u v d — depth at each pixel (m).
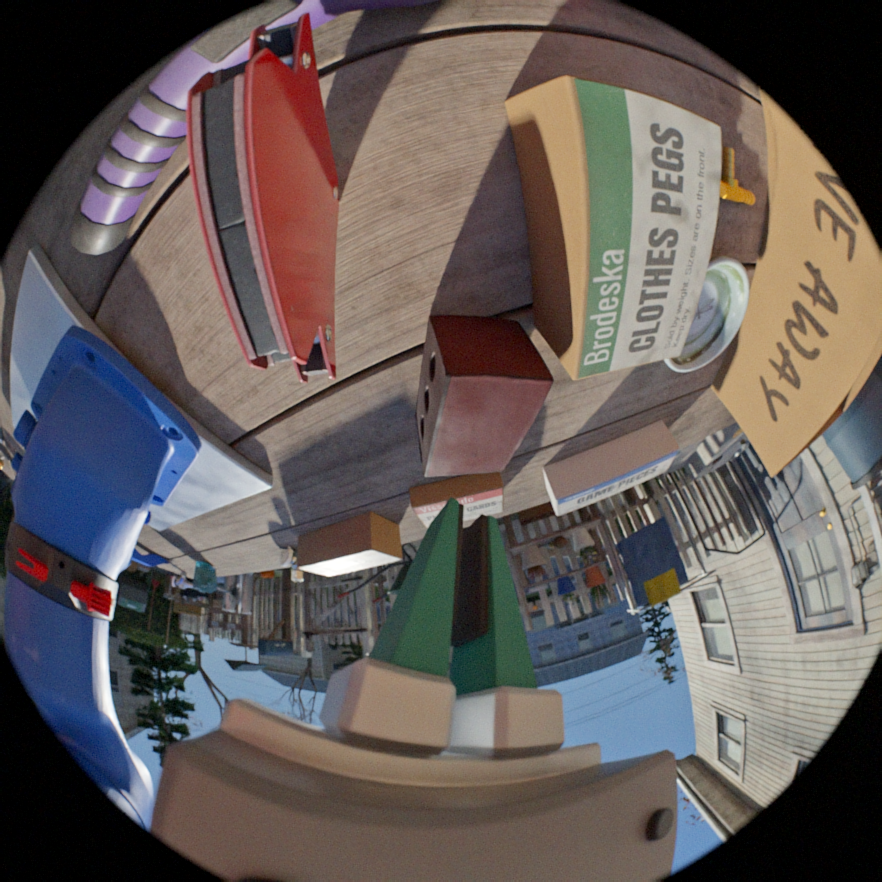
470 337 0.122
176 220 0.058
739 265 0.082
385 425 0.195
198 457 0.167
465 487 0.260
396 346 0.145
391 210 0.088
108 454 0.084
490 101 0.050
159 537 0.306
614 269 0.073
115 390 0.090
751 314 0.124
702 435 0.304
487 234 0.102
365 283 0.113
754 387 0.148
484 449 0.147
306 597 3.090
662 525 2.029
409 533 0.377
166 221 0.055
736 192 0.050
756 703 0.896
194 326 0.103
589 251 0.068
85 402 0.069
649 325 0.093
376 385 0.165
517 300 0.132
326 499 0.268
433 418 0.129
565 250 0.079
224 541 0.333
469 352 0.114
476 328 0.128
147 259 0.063
